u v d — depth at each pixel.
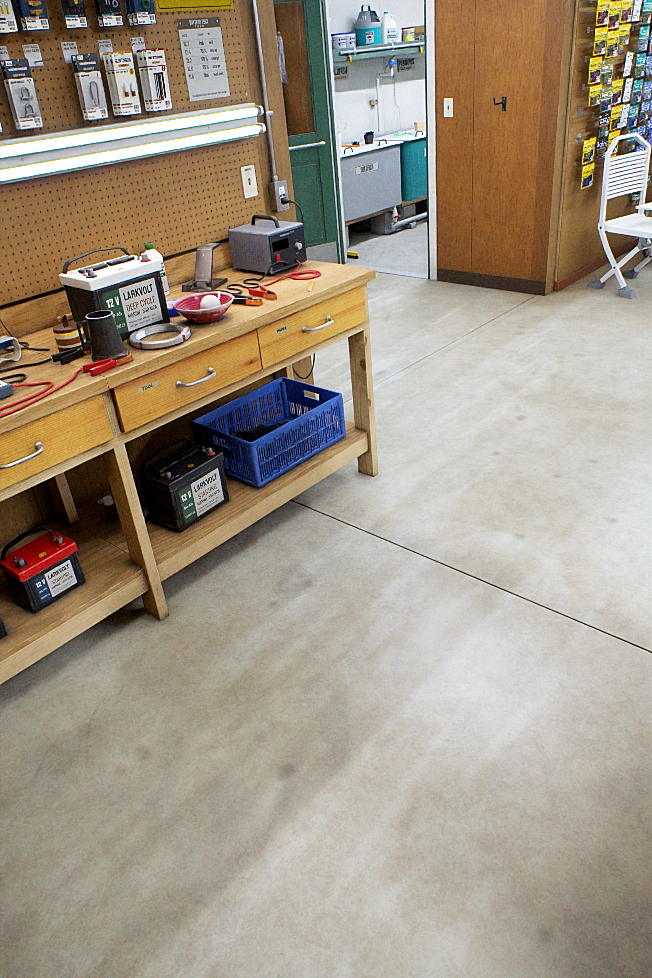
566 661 2.185
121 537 2.568
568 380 3.906
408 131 7.553
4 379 2.080
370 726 2.038
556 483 3.038
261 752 1.995
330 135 5.835
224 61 2.675
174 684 2.241
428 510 2.946
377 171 6.767
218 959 1.551
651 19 5.091
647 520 2.760
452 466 3.231
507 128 4.827
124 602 2.379
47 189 2.333
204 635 2.419
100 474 2.819
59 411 1.968
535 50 4.504
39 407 1.909
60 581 2.278
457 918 1.580
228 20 2.643
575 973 1.472
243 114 2.710
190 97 2.614
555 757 1.903
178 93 2.577
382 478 3.194
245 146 2.854
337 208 6.130
